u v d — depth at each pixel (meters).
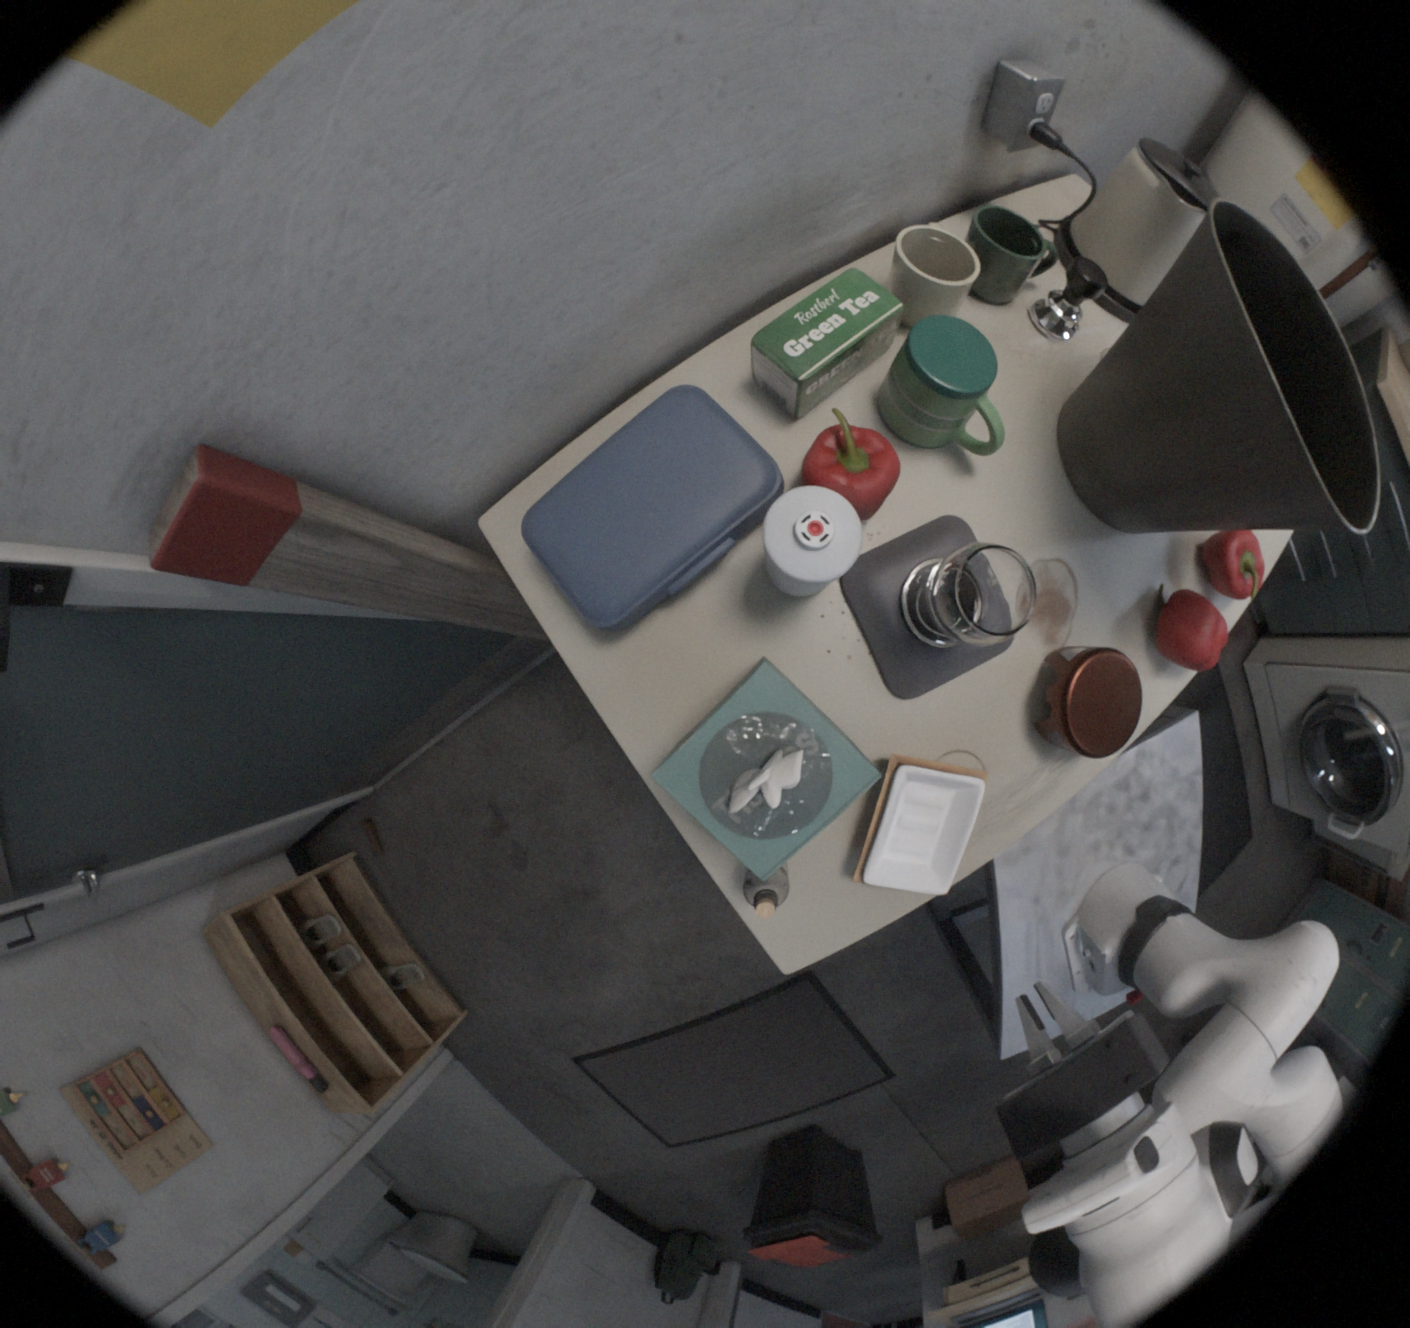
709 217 0.292
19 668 0.188
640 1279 0.965
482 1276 1.334
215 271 0.136
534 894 1.328
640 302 0.357
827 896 0.434
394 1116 1.064
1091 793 0.454
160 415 0.178
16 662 0.183
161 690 0.373
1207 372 0.135
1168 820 0.414
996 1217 0.683
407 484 0.406
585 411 0.469
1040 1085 0.155
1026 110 0.164
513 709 1.323
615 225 0.265
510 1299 0.647
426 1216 1.630
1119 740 0.303
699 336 0.446
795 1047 1.147
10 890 0.276
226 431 0.227
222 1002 0.904
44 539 0.157
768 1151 1.117
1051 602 0.375
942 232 0.300
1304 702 0.517
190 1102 0.574
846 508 0.295
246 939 1.115
